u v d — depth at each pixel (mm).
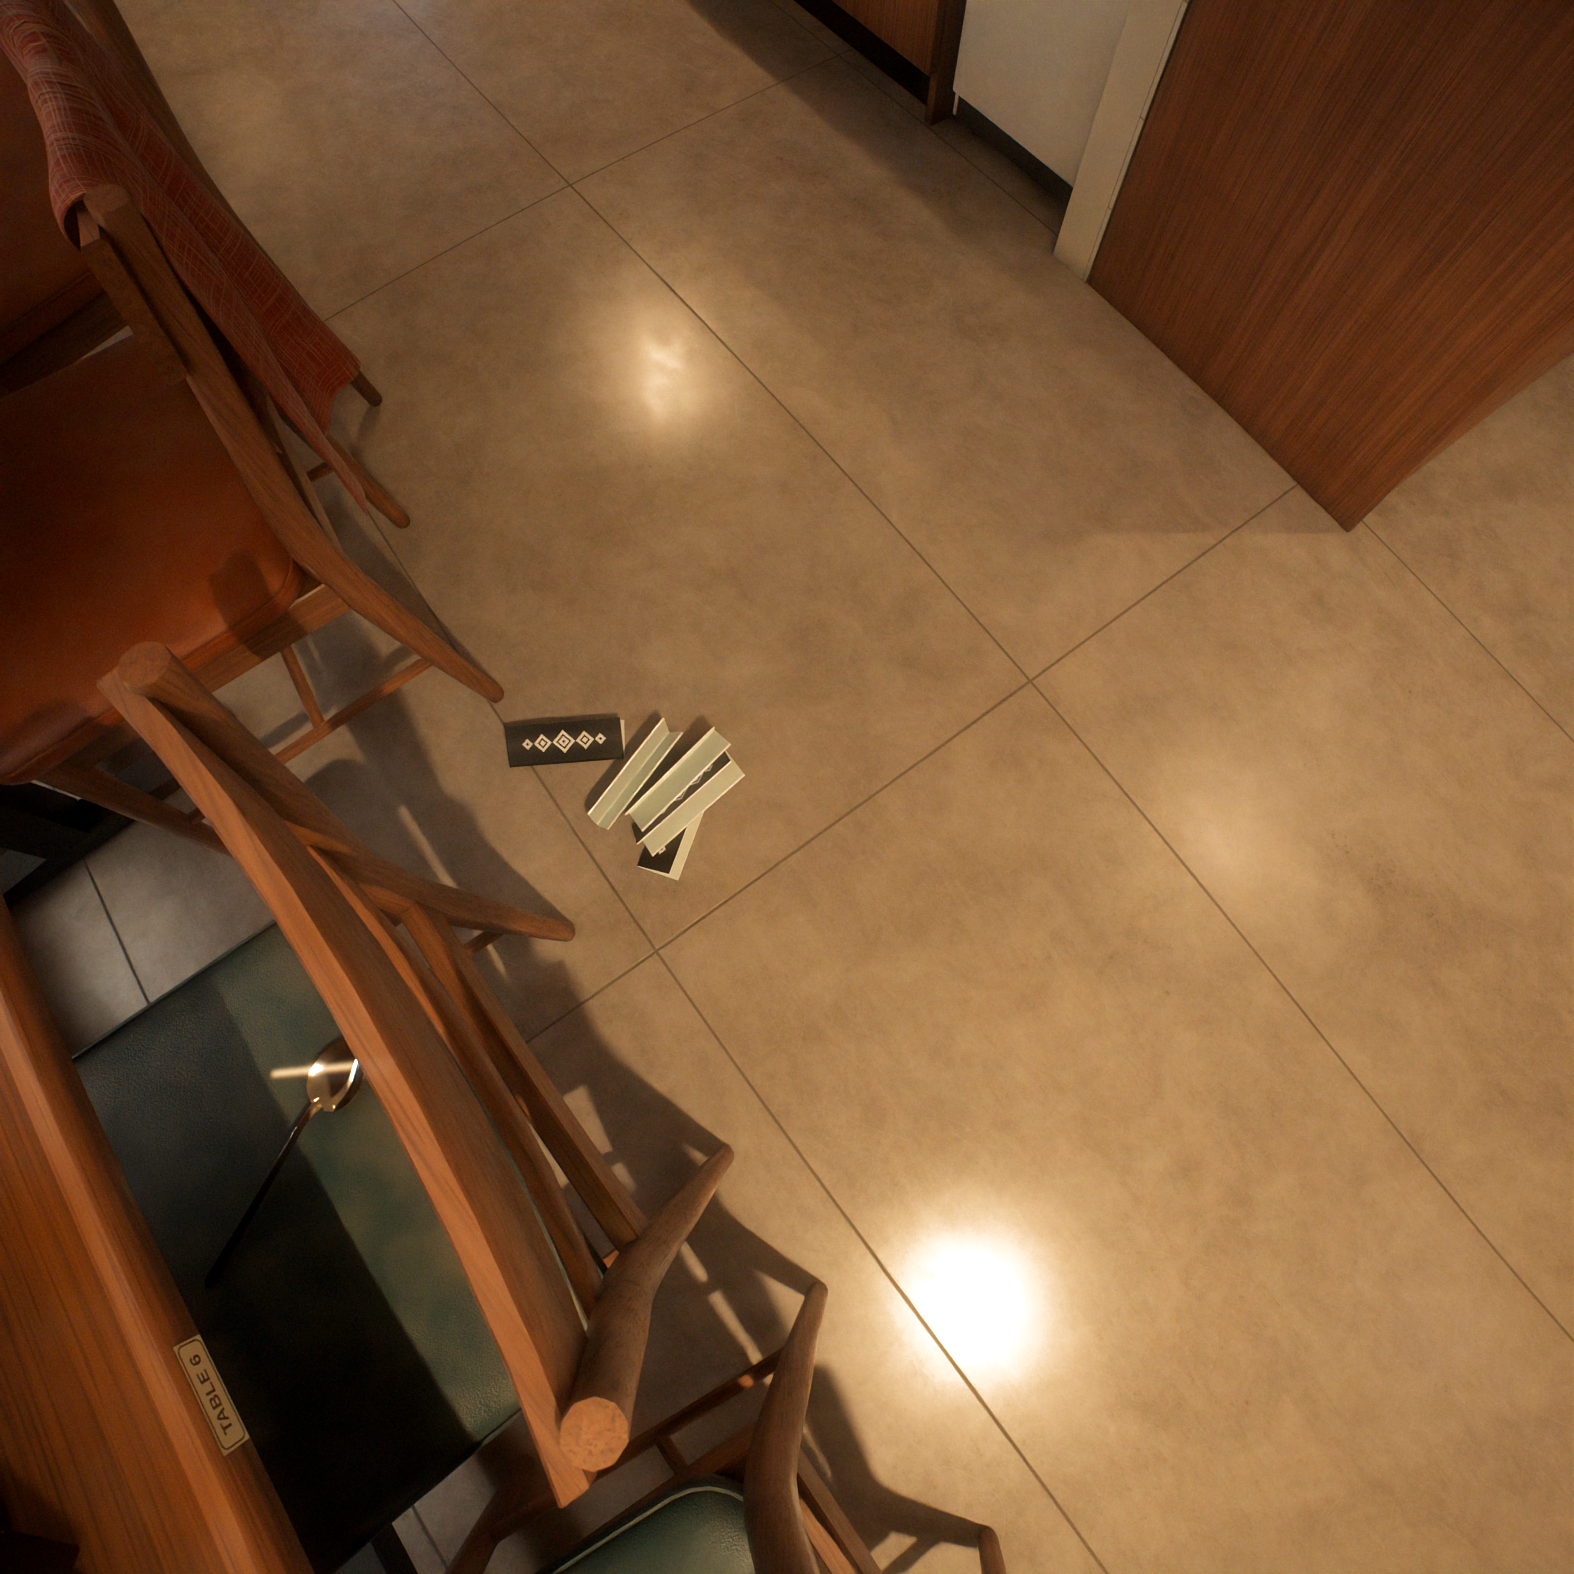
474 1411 580
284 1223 616
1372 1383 957
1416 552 1265
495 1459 954
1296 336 1145
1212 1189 1025
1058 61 1240
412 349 1401
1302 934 1109
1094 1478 938
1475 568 1257
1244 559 1263
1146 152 1158
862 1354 983
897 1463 948
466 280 1442
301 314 737
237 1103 639
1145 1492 932
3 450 818
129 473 803
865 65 1585
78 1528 333
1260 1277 994
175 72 1631
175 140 882
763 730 1200
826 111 1547
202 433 817
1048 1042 1080
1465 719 1188
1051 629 1235
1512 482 1300
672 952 1120
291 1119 635
